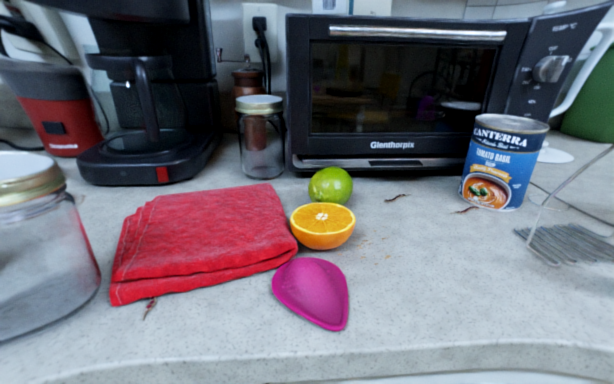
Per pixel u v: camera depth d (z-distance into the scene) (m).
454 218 0.413
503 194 0.421
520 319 0.265
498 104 0.458
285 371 0.239
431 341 0.244
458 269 0.322
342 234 0.320
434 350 0.242
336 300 0.275
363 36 0.368
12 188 0.205
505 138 0.393
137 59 0.407
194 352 0.232
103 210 0.413
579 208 0.444
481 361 0.254
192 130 0.616
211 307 0.271
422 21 0.402
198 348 0.235
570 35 0.428
